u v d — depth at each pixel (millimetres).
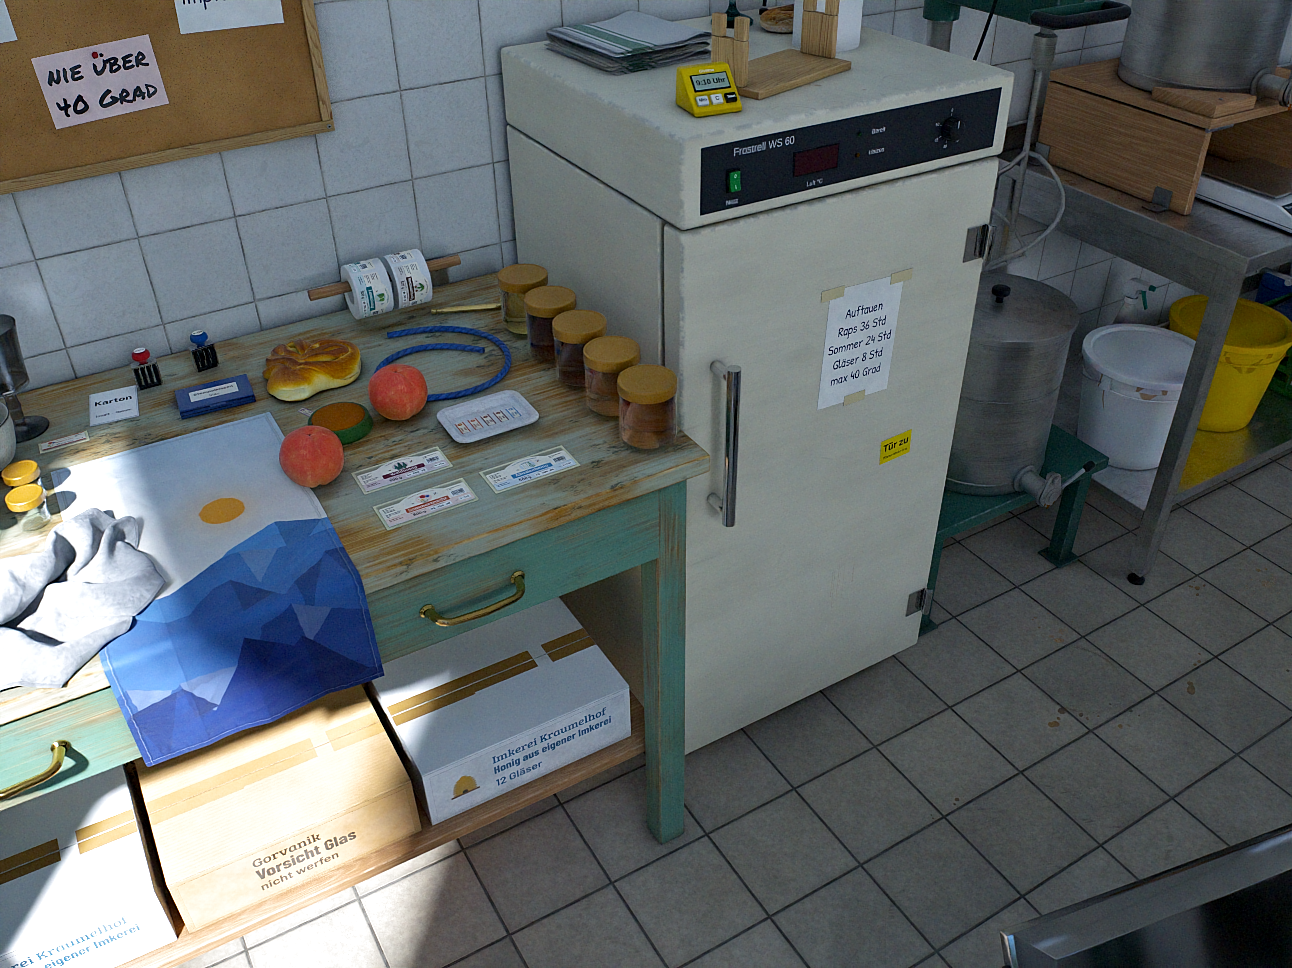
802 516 1894
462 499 1425
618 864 1954
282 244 1788
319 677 1348
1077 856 1948
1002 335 2135
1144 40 2201
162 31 1531
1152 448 2544
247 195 1719
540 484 1457
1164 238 2174
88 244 1632
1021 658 2362
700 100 1447
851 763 2135
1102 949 1185
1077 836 1984
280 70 1641
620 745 1896
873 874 1928
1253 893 1239
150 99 1566
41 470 1501
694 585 1836
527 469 1482
